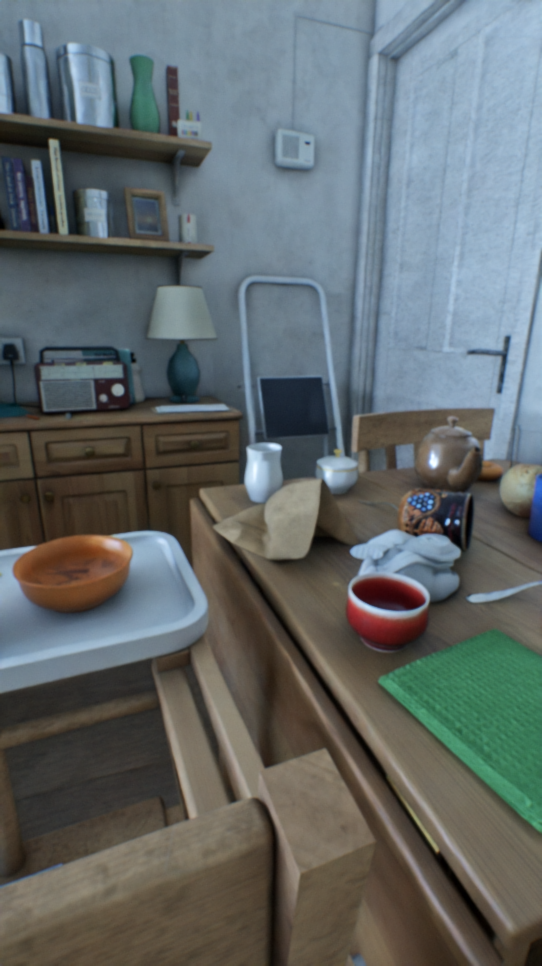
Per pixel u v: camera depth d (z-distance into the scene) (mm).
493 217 1427
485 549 710
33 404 1668
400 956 334
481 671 443
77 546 607
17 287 1615
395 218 1857
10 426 1331
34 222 1451
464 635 508
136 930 151
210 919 163
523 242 1334
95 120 1406
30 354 1687
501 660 458
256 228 1826
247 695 675
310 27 1689
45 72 1387
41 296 1647
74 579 594
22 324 1652
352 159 1874
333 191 1885
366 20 1745
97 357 1529
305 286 1958
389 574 523
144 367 1833
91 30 1484
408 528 681
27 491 1406
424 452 941
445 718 389
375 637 461
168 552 672
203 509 913
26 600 555
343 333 2076
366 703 414
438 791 335
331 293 2005
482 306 1500
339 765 401
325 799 169
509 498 833
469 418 1222
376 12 1742
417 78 1668
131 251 1633
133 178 1639
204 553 874
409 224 1789
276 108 1728
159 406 1647
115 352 1511
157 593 573
